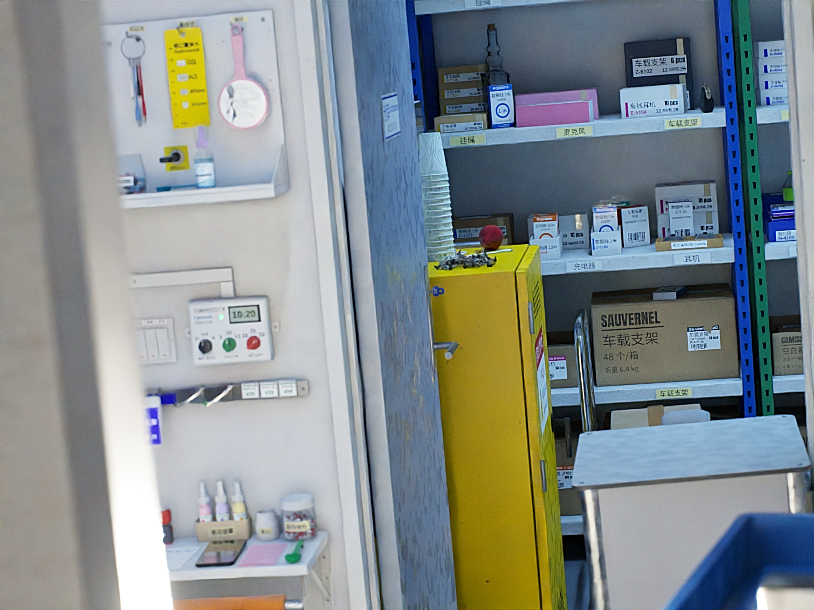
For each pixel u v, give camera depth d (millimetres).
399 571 3731
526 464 4744
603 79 6297
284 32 3472
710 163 6294
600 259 5929
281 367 3567
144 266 3572
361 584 3599
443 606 4354
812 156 3372
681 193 6141
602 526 3493
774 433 3701
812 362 3452
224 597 3366
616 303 6028
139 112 3469
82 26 1322
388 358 3775
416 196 4368
